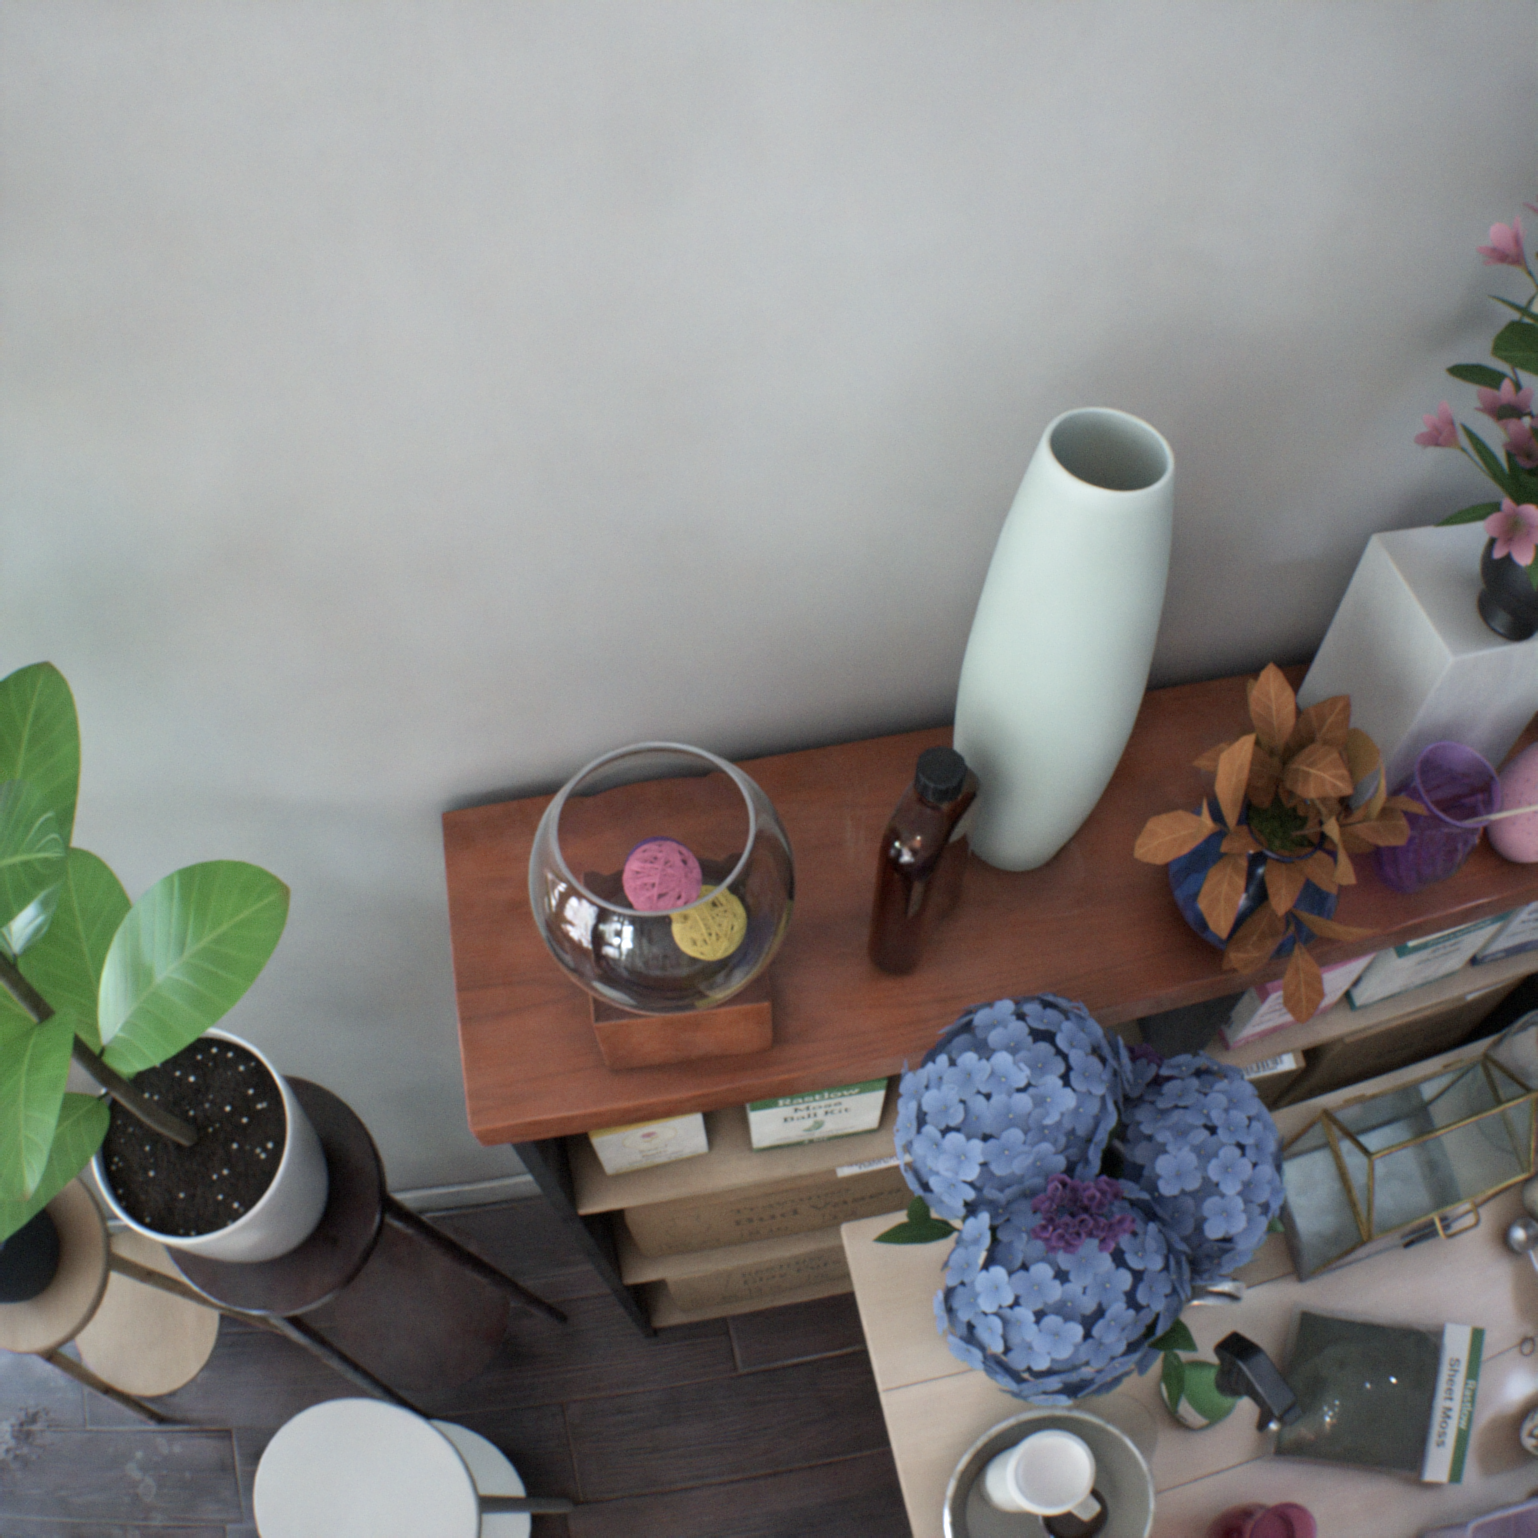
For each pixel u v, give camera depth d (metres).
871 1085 1.062
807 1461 1.669
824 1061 0.890
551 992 0.922
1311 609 1.056
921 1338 1.103
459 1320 1.563
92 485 0.685
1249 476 0.898
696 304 0.691
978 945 0.942
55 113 0.490
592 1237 1.215
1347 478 0.919
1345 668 0.976
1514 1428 0.992
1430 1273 1.104
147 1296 1.604
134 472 0.687
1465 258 0.744
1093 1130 0.728
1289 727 0.831
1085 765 0.821
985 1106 0.731
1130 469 0.726
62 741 0.696
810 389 0.759
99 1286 1.278
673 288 0.678
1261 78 0.614
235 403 0.669
